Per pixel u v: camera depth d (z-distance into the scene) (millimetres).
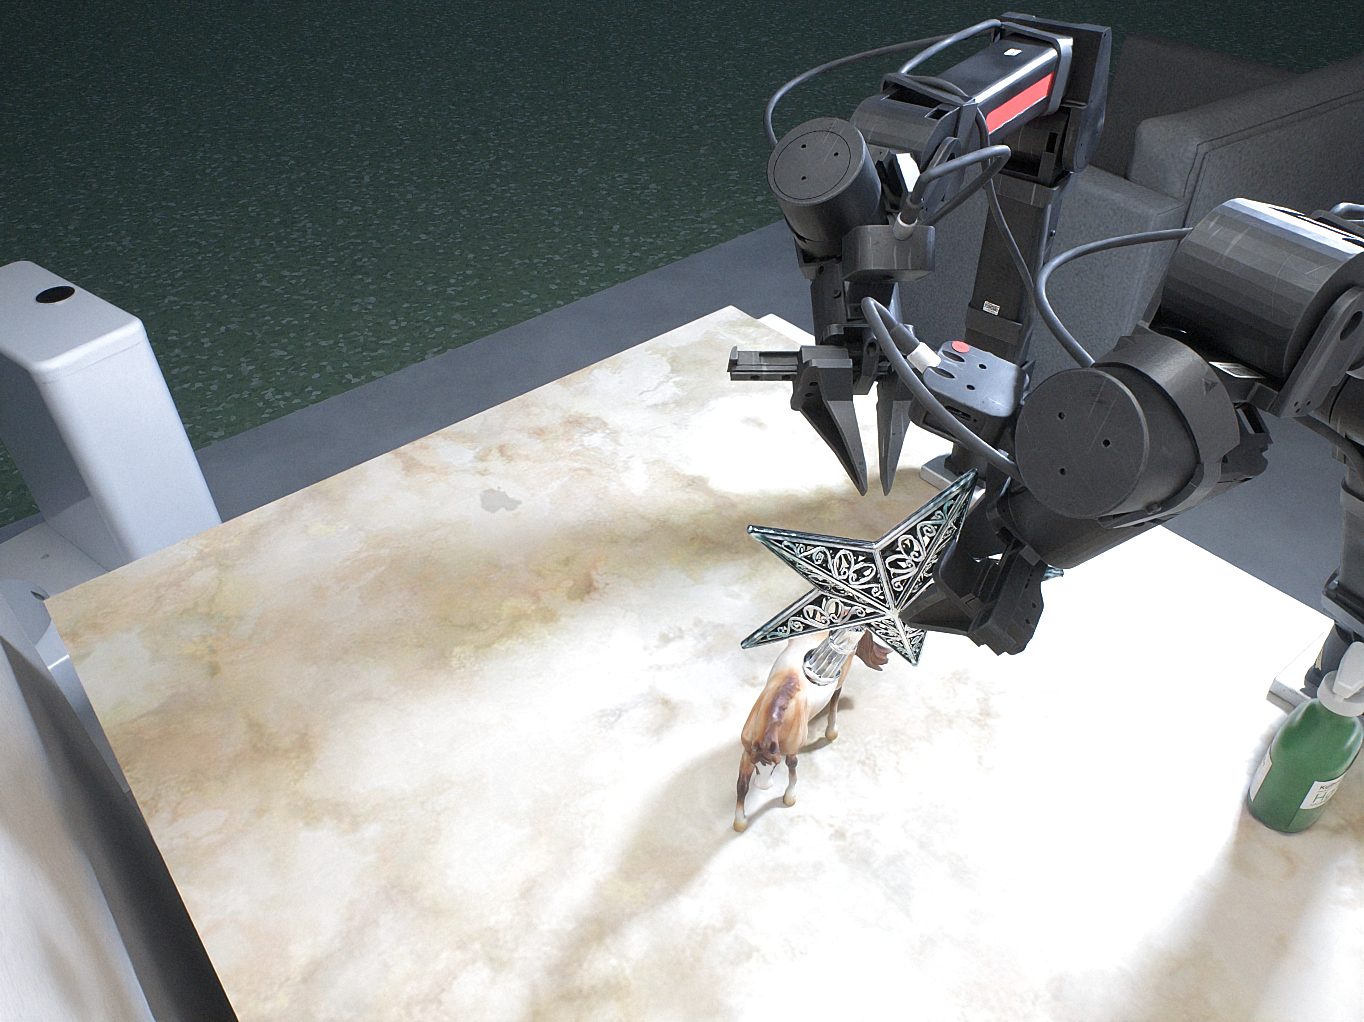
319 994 731
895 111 695
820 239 663
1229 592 1003
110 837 1098
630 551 1075
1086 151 883
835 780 853
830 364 640
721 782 855
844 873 789
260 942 762
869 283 645
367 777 870
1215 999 709
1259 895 765
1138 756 862
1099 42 812
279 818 842
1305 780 761
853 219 647
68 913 642
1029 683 925
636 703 922
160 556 1093
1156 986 717
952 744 877
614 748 885
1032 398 448
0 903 488
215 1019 1177
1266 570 2251
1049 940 744
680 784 855
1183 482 435
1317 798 769
